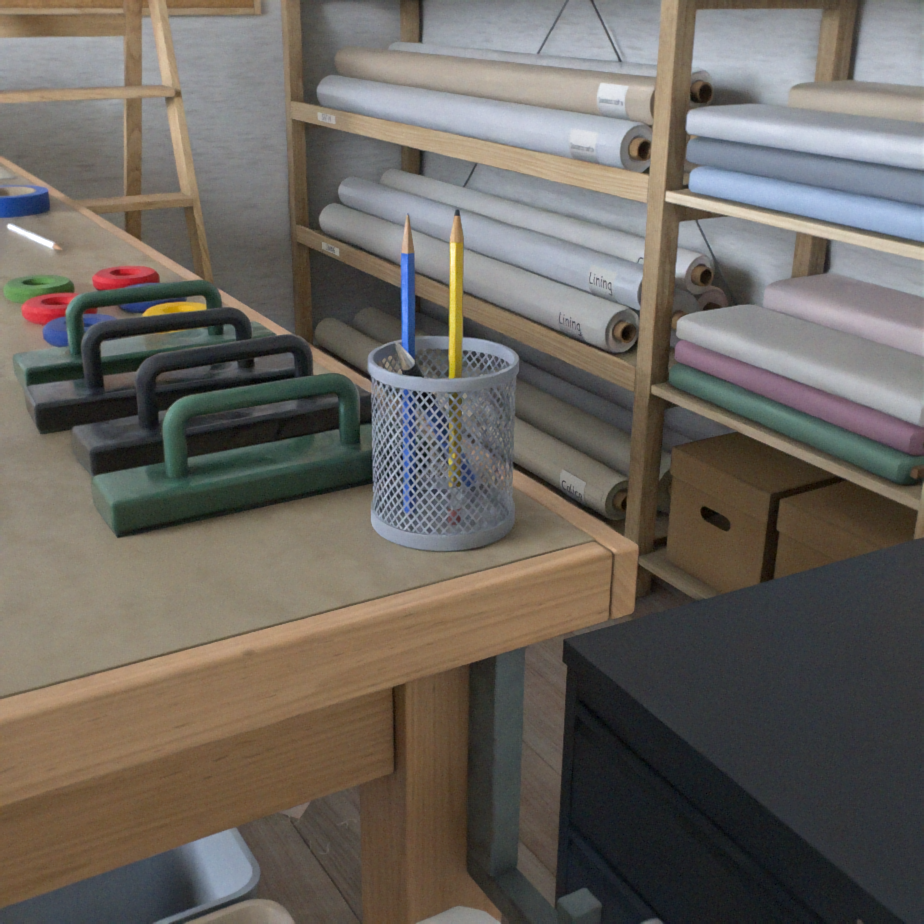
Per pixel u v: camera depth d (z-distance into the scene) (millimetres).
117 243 1382
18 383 898
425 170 3808
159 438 736
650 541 2420
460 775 705
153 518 654
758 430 2046
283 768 655
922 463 1818
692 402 2182
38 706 498
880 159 1735
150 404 743
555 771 1915
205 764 627
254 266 3689
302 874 1687
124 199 2716
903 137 1705
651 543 2423
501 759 676
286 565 620
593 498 2557
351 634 566
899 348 2033
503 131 2601
